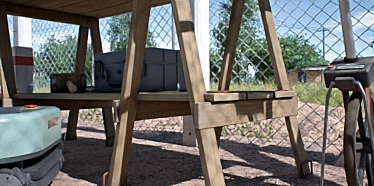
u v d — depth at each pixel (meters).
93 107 2.006
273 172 1.379
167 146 2.001
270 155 1.714
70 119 2.285
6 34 1.761
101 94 1.278
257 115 1.151
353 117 0.914
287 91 1.289
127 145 1.189
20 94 1.663
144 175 1.352
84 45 2.249
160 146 2.005
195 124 0.934
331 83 0.908
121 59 1.491
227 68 1.529
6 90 1.694
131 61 1.127
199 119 0.929
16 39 3.312
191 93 0.957
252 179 1.276
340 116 3.081
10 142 0.918
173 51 1.469
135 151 1.862
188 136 1.988
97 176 1.355
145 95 1.132
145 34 1.147
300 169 1.286
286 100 1.308
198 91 0.969
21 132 0.939
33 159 1.082
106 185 1.227
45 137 1.040
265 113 1.190
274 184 1.212
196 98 0.956
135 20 1.106
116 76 1.513
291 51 36.111
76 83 1.656
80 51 2.237
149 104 1.253
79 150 1.932
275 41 1.401
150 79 1.385
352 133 0.899
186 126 1.998
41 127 1.006
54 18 2.000
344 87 0.890
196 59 0.998
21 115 0.947
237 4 1.487
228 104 1.030
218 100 0.971
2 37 1.743
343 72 0.894
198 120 0.929
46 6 1.900
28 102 1.739
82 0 1.770
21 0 1.777
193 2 1.970
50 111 1.126
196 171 1.402
